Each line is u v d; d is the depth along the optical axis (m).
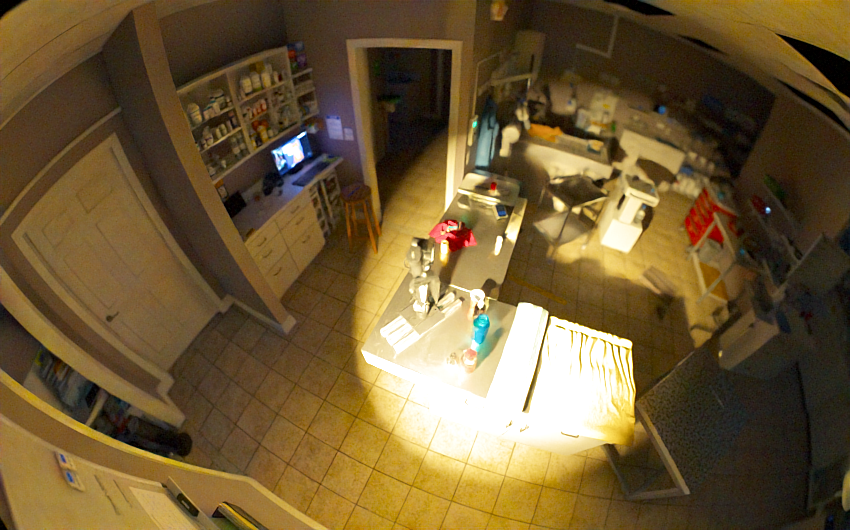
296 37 2.065
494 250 2.070
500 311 1.734
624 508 1.550
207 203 1.433
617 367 1.471
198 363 2.241
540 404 1.349
